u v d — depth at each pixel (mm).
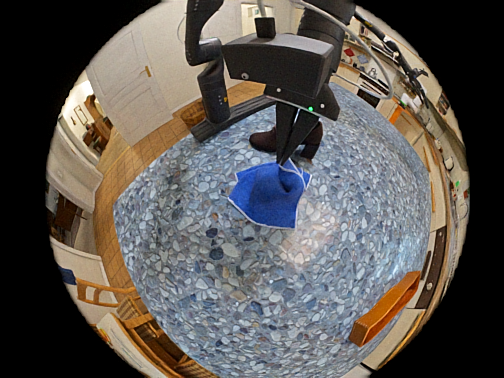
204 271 290
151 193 381
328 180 392
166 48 758
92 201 1060
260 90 1988
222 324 227
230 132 482
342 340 168
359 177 398
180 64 1182
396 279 226
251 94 1913
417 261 224
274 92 168
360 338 122
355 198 366
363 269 272
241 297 264
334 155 436
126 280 746
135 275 259
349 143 468
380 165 427
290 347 186
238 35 1166
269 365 150
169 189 386
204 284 275
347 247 306
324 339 186
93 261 578
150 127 1551
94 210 1059
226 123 477
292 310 245
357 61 1162
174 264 292
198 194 378
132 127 1304
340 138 478
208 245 319
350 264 284
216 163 421
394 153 471
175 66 1154
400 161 450
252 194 339
